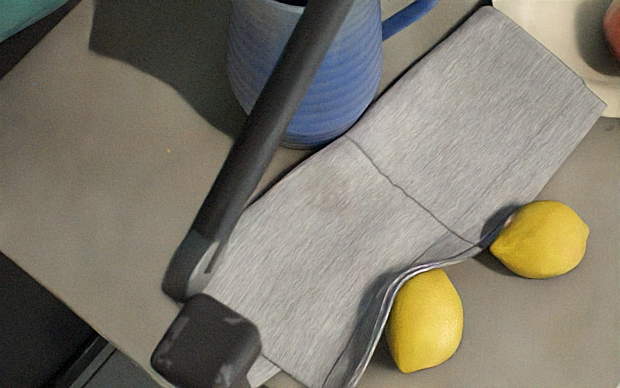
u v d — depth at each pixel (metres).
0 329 1.007
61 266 0.609
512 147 0.643
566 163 0.649
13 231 0.616
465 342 0.600
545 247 0.572
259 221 0.609
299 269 0.605
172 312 0.600
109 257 0.612
